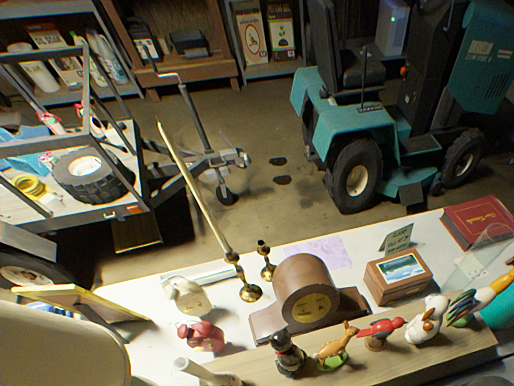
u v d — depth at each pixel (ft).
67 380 0.840
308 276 1.473
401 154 5.225
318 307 1.732
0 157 3.112
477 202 2.612
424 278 2.060
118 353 1.061
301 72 4.920
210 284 2.293
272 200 6.196
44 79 6.864
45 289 1.472
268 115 7.544
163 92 7.853
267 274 2.298
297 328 1.947
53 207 3.928
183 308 1.918
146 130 7.107
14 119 4.600
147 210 4.254
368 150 4.726
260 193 6.277
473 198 6.423
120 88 7.303
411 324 1.531
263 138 7.117
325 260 2.430
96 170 3.844
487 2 3.974
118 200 4.128
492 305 1.772
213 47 7.523
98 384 0.935
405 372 1.537
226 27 7.602
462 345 1.617
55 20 6.600
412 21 4.313
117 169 3.604
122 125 4.763
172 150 1.108
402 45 7.366
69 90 7.145
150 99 7.690
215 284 2.294
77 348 0.903
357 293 2.094
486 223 2.502
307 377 1.509
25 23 6.247
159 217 5.882
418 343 1.593
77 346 0.907
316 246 2.492
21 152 3.131
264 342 1.985
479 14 3.830
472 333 1.651
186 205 6.052
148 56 3.621
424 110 5.037
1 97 7.071
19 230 3.854
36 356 0.773
